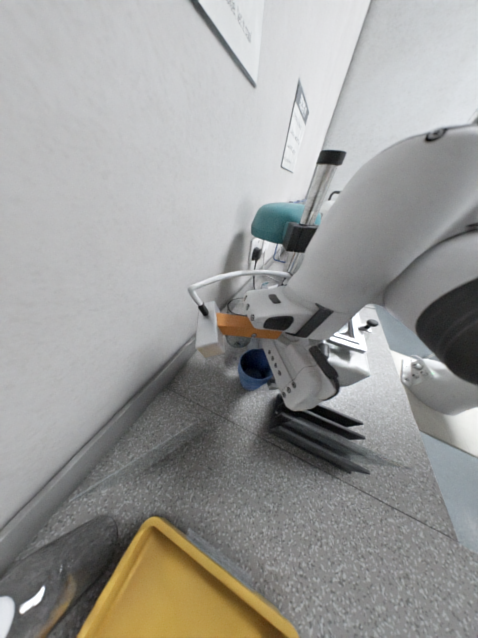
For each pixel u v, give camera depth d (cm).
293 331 16.9
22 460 15.6
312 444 23.4
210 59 16.5
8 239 9.9
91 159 11.7
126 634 15.1
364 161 90.9
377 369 41.3
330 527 21.2
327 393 15.6
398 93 73.4
